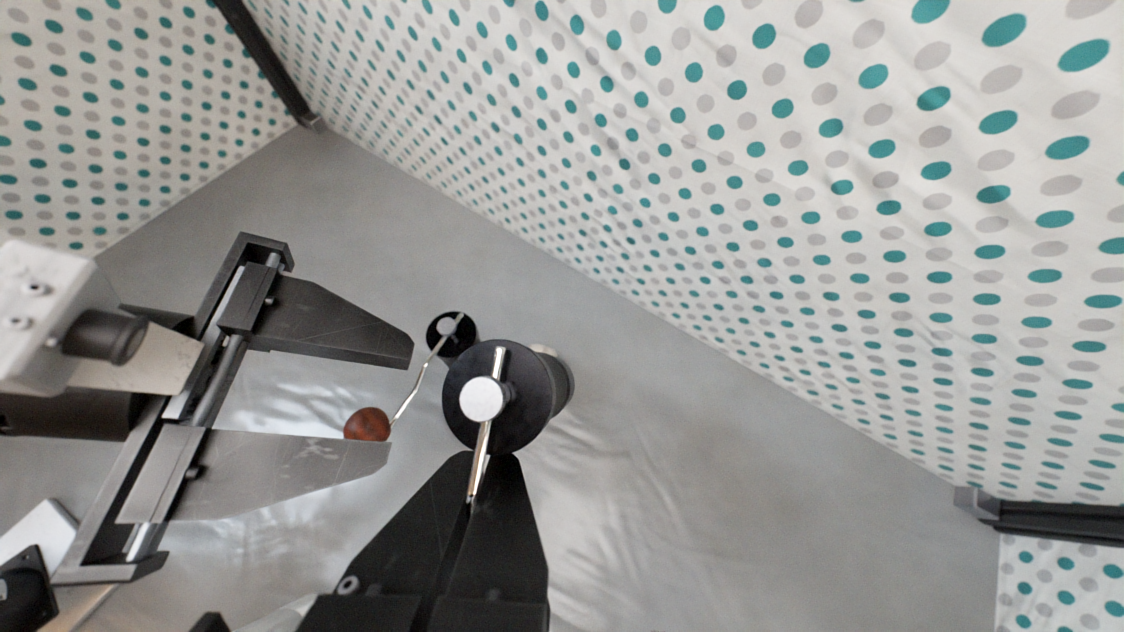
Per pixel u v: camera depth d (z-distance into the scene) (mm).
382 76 492
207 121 602
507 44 344
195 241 590
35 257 96
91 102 489
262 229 606
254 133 667
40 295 94
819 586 422
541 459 469
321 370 507
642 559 426
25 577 374
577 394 508
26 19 418
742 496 460
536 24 312
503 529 140
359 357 195
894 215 270
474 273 587
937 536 450
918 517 458
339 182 659
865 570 431
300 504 435
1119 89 173
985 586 429
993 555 444
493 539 136
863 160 254
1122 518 353
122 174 549
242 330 163
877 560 436
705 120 294
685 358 539
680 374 528
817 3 208
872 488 471
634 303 576
